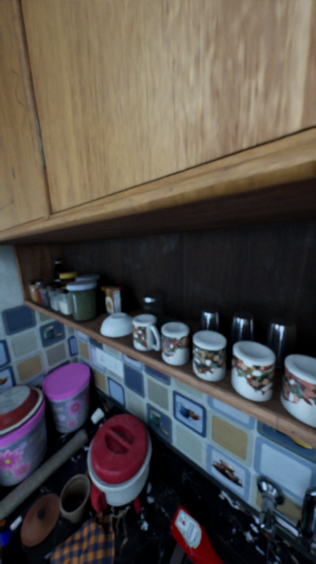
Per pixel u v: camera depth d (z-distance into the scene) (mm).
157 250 652
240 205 174
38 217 306
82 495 737
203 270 556
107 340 519
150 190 143
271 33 92
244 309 501
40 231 295
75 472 833
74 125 202
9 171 350
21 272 936
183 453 761
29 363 1019
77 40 176
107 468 652
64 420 984
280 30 90
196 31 112
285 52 90
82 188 214
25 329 989
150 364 420
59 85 206
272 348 374
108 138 174
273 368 288
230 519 649
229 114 109
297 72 89
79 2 166
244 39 99
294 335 356
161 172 145
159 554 601
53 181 253
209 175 113
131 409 948
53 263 1061
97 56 164
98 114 176
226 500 645
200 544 588
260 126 101
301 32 85
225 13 102
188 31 115
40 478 788
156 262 665
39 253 997
